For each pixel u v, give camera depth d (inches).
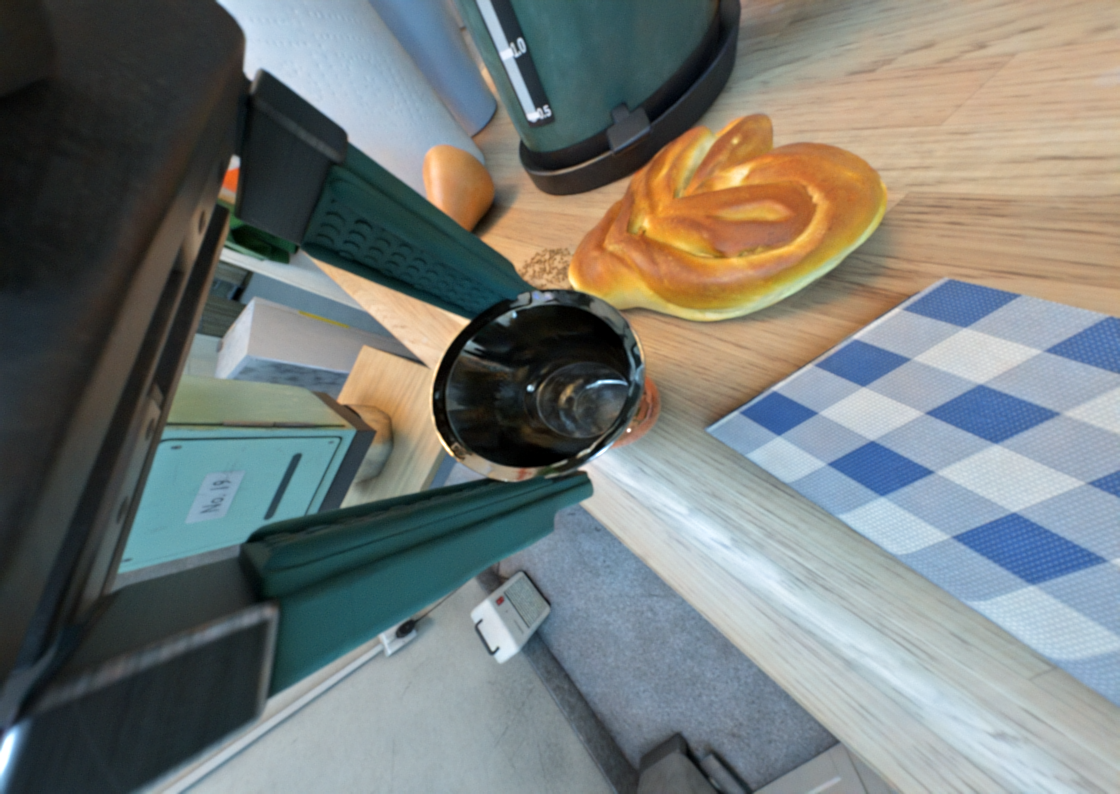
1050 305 3.18
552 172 8.02
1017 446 3.08
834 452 3.84
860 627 3.86
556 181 8.26
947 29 4.77
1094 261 3.52
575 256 6.20
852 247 4.16
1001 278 3.88
